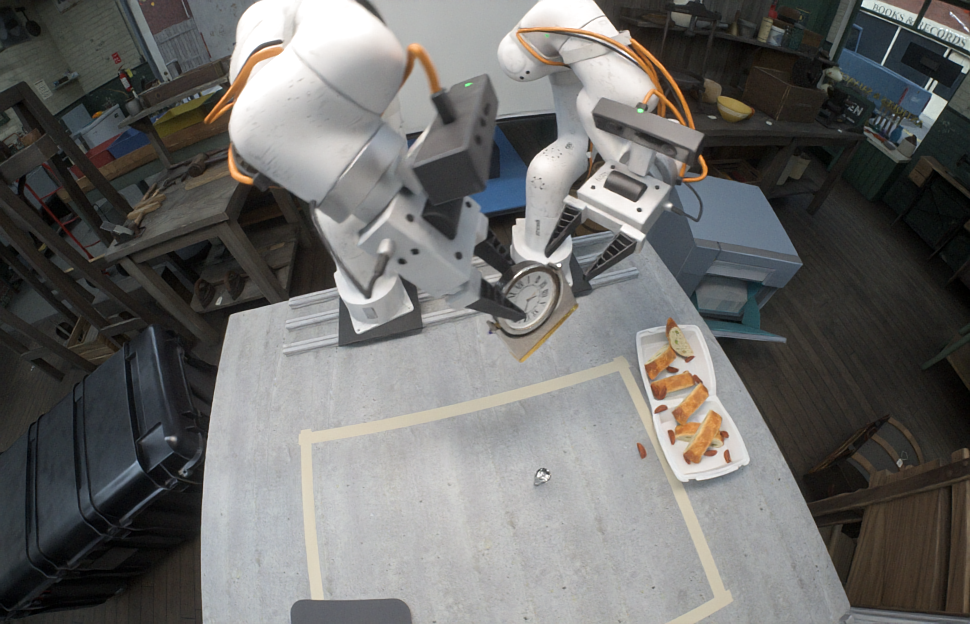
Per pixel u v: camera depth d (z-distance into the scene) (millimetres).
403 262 229
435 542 447
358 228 521
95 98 2990
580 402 588
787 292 1698
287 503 471
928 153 1803
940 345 1312
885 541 372
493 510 478
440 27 1036
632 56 330
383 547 439
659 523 447
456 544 445
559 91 542
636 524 450
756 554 388
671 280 759
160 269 1401
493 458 532
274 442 538
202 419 839
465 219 268
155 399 755
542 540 446
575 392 601
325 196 199
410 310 686
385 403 594
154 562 783
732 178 2056
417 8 962
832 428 1169
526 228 655
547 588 400
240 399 588
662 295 732
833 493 893
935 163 1645
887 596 288
